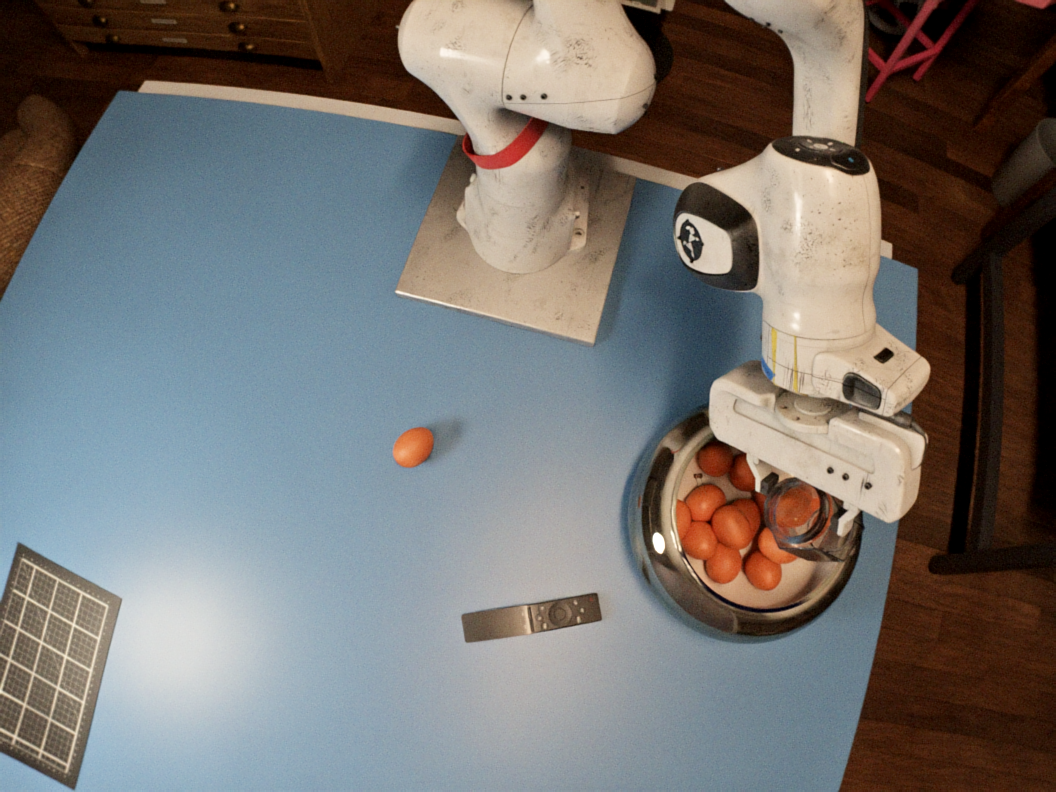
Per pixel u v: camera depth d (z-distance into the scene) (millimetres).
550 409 832
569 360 851
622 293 878
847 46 384
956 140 1961
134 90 1974
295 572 770
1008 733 1413
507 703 732
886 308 881
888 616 1515
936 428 1658
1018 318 1764
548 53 502
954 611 1514
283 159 937
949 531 1577
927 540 1570
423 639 752
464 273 864
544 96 531
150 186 927
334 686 733
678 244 506
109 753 692
